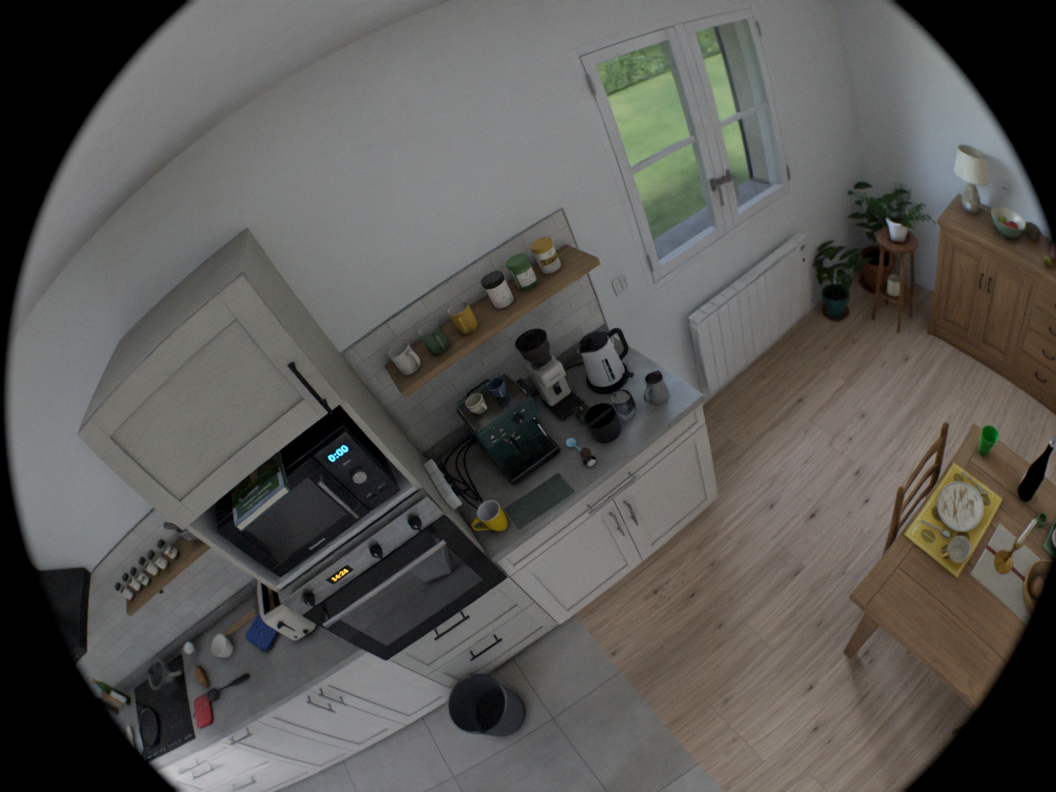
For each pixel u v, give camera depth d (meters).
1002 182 1.774
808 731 1.587
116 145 0.396
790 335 3.127
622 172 1.959
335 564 1.386
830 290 3.032
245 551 1.256
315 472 1.267
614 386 2.074
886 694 1.528
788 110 2.230
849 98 2.426
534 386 2.256
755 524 2.376
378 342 1.795
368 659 1.715
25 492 1.171
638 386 2.047
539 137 1.712
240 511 1.160
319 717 1.773
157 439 0.969
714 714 1.819
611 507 1.979
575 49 1.580
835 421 2.573
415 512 1.447
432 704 2.113
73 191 0.389
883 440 2.362
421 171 1.571
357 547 1.399
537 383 2.029
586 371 2.075
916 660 1.557
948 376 2.404
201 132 1.018
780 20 1.896
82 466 1.328
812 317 3.158
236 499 1.203
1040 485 1.146
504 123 1.621
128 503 1.504
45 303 1.025
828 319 3.075
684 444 2.029
